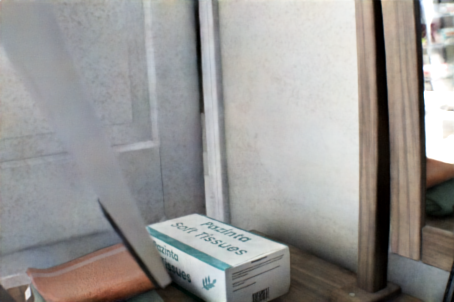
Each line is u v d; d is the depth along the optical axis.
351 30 0.684
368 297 0.595
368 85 0.568
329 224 0.785
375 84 0.560
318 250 0.818
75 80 0.119
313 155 0.798
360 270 0.620
